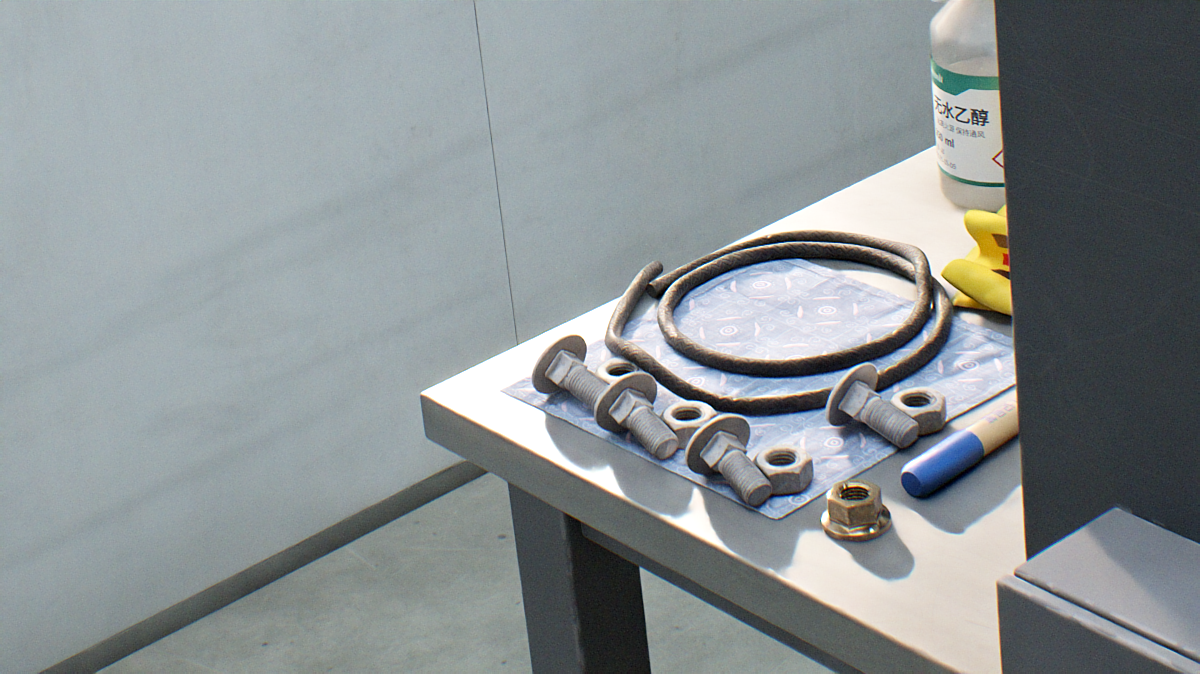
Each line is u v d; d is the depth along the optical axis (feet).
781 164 10.719
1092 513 3.742
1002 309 5.196
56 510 8.956
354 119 9.377
